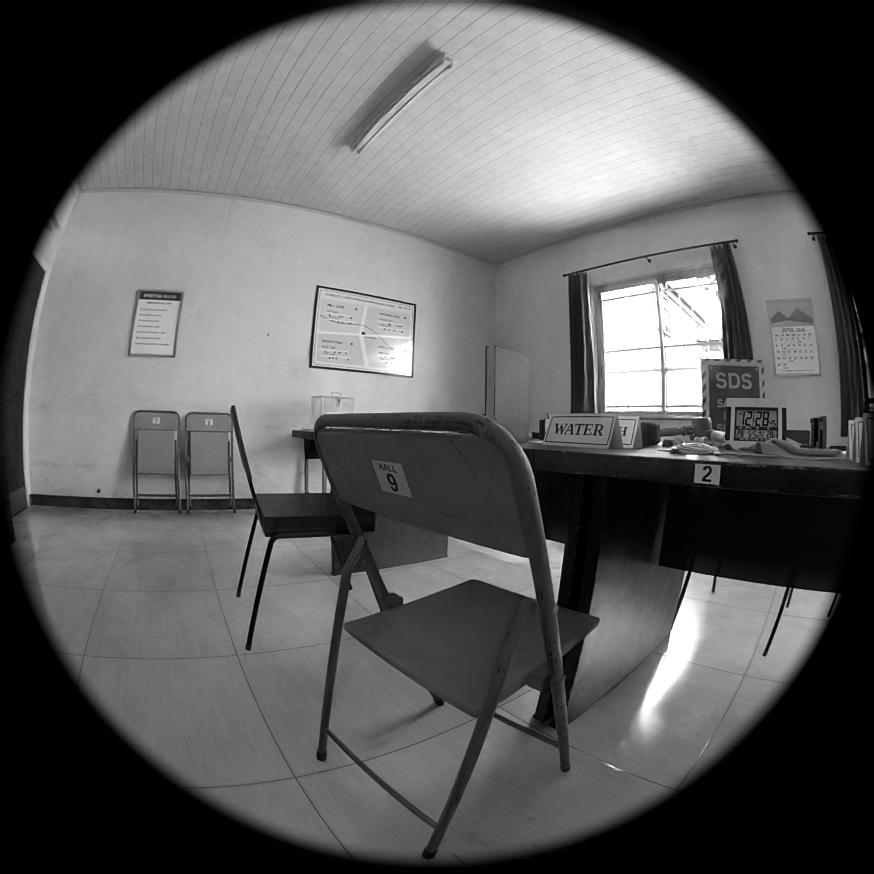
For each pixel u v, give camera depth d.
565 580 0.830
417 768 0.649
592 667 0.814
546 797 0.520
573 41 1.189
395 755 0.694
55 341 2.091
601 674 0.854
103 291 2.350
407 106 2.011
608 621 0.829
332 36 1.239
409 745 0.737
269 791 0.490
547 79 1.600
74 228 2.010
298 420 3.559
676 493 0.935
